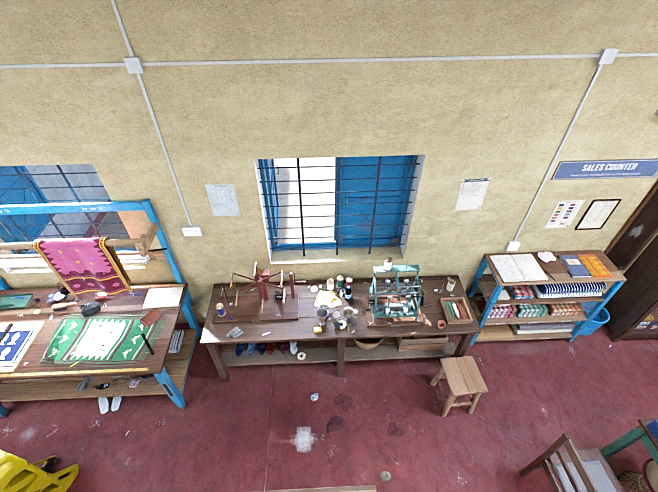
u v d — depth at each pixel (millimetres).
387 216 3166
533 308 3340
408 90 2186
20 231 2909
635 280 3374
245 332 2927
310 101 2206
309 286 3275
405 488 2756
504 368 3468
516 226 3008
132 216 2755
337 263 3223
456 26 1958
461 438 3013
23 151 2348
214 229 2882
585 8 1927
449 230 3005
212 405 3223
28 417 3154
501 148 2491
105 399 3251
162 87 2110
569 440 2208
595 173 2662
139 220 2785
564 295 3151
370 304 2878
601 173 2665
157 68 2037
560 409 3183
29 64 1985
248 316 3010
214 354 3023
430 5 1885
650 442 2365
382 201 3049
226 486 2771
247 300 3133
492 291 3252
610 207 2899
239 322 2995
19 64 1985
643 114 2363
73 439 3021
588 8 1927
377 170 2829
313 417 3143
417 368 3472
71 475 2771
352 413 3166
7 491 2293
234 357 3349
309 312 3069
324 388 3332
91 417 3151
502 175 2647
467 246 3147
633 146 2527
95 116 2210
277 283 3307
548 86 2208
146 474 2832
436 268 3330
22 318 2965
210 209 2742
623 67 2149
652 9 1944
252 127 2305
